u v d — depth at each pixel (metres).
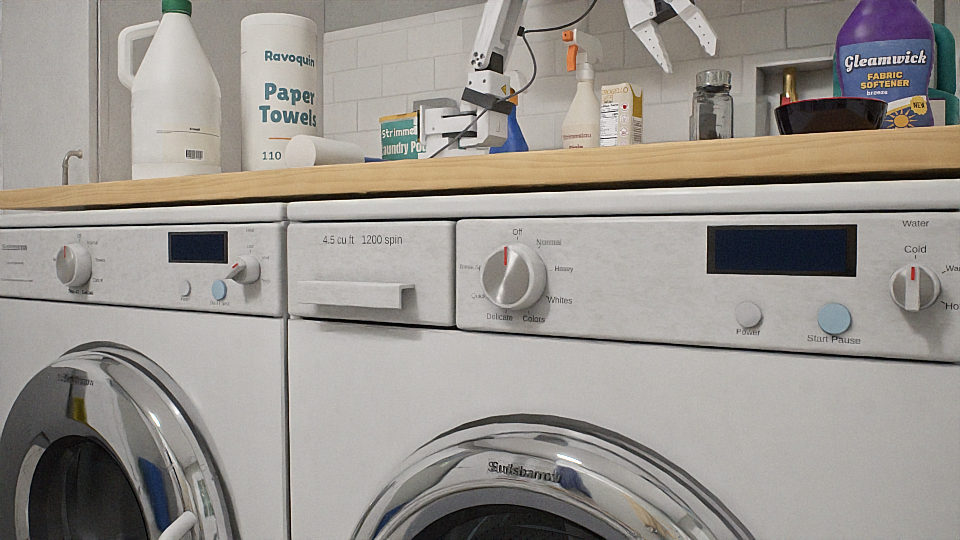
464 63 1.736
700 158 0.677
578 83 1.373
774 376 0.627
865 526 0.594
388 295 0.790
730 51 1.433
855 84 0.944
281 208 0.911
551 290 0.724
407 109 1.822
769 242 0.620
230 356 0.963
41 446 1.110
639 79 1.527
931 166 0.585
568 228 0.713
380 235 0.826
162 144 1.147
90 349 1.138
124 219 1.064
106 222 1.088
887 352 0.579
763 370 0.631
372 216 0.837
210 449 1.005
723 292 0.641
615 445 0.681
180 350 1.013
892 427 0.582
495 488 0.704
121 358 1.054
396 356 0.827
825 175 0.654
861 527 0.596
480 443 0.720
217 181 1.001
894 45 0.917
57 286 1.152
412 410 0.818
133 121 1.167
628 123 0.932
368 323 0.860
